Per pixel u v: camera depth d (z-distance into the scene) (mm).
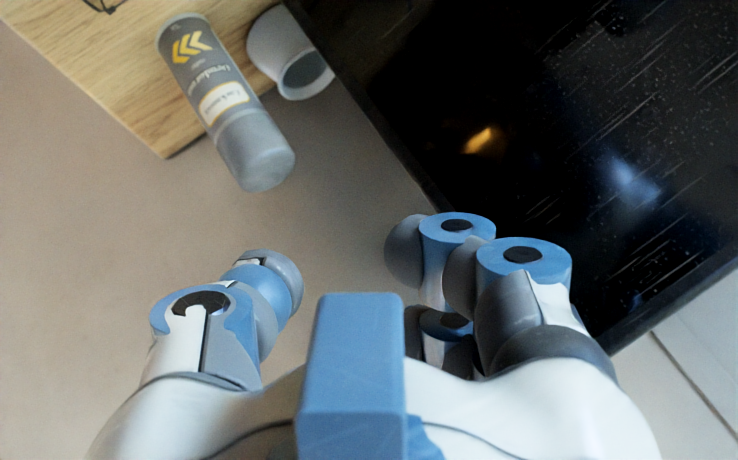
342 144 635
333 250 602
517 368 124
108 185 675
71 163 694
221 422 116
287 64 557
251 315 175
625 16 378
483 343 148
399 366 95
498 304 151
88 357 618
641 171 363
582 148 379
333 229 609
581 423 111
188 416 119
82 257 654
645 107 366
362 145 630
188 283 621
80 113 713
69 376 616
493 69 409
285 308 198
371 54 450
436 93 424
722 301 521
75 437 595
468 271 172
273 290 195
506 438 110
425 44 433
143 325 617
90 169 686
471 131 410
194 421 118
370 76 448
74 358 621
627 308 356
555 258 165
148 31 527
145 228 650
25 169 704
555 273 158
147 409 120
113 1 489
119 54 529
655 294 351
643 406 508
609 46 380
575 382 117
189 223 642
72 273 651
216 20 555
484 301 157
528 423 113
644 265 356
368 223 603
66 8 473
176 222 645
